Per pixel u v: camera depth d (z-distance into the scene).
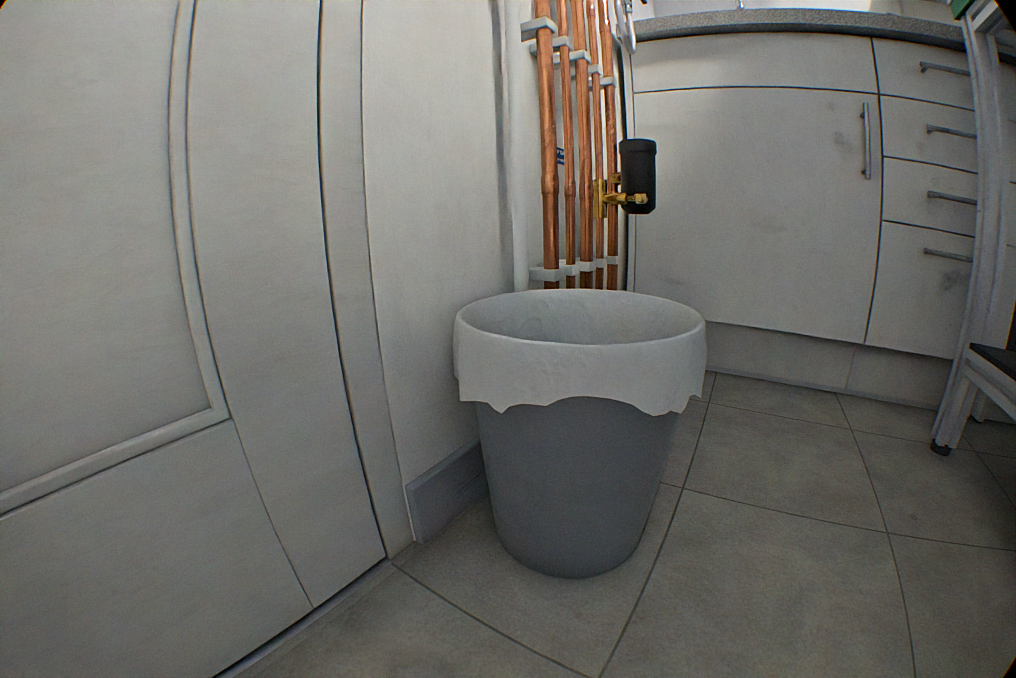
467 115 0.416
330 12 0.245
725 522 0.439
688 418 0.722
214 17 0.172
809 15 0.478
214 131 0.204
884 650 0.196
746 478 0.519
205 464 0.236
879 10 0.619
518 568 0.408
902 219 0.529
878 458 0.489
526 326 0.498
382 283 0.362
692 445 0.628
